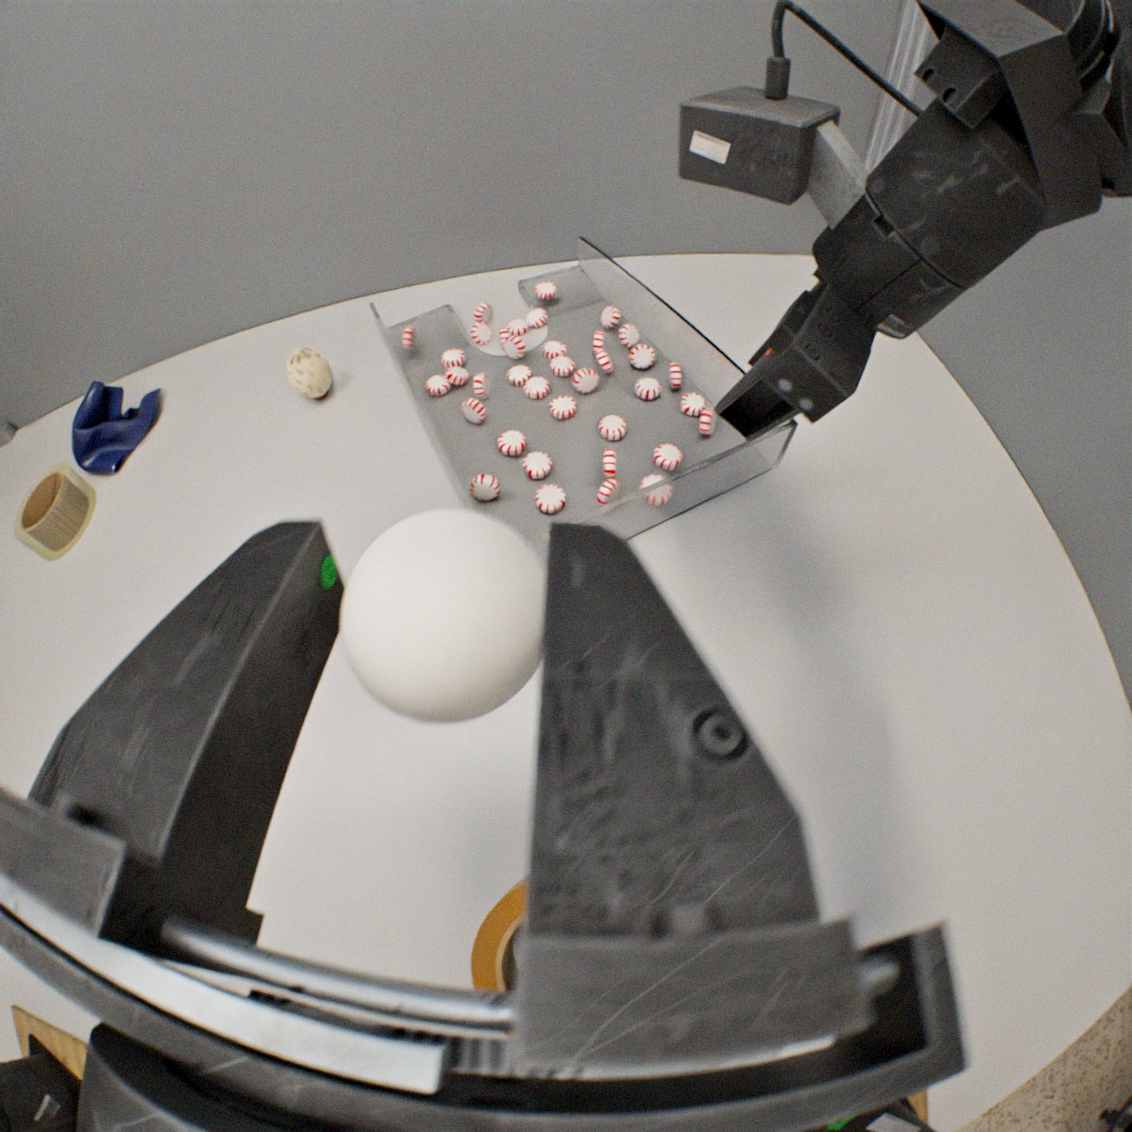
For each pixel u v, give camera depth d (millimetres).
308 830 277
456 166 444
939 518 374
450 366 453
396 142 404
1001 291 358
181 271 453
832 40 107
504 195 486
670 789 56
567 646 73
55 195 293
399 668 80
